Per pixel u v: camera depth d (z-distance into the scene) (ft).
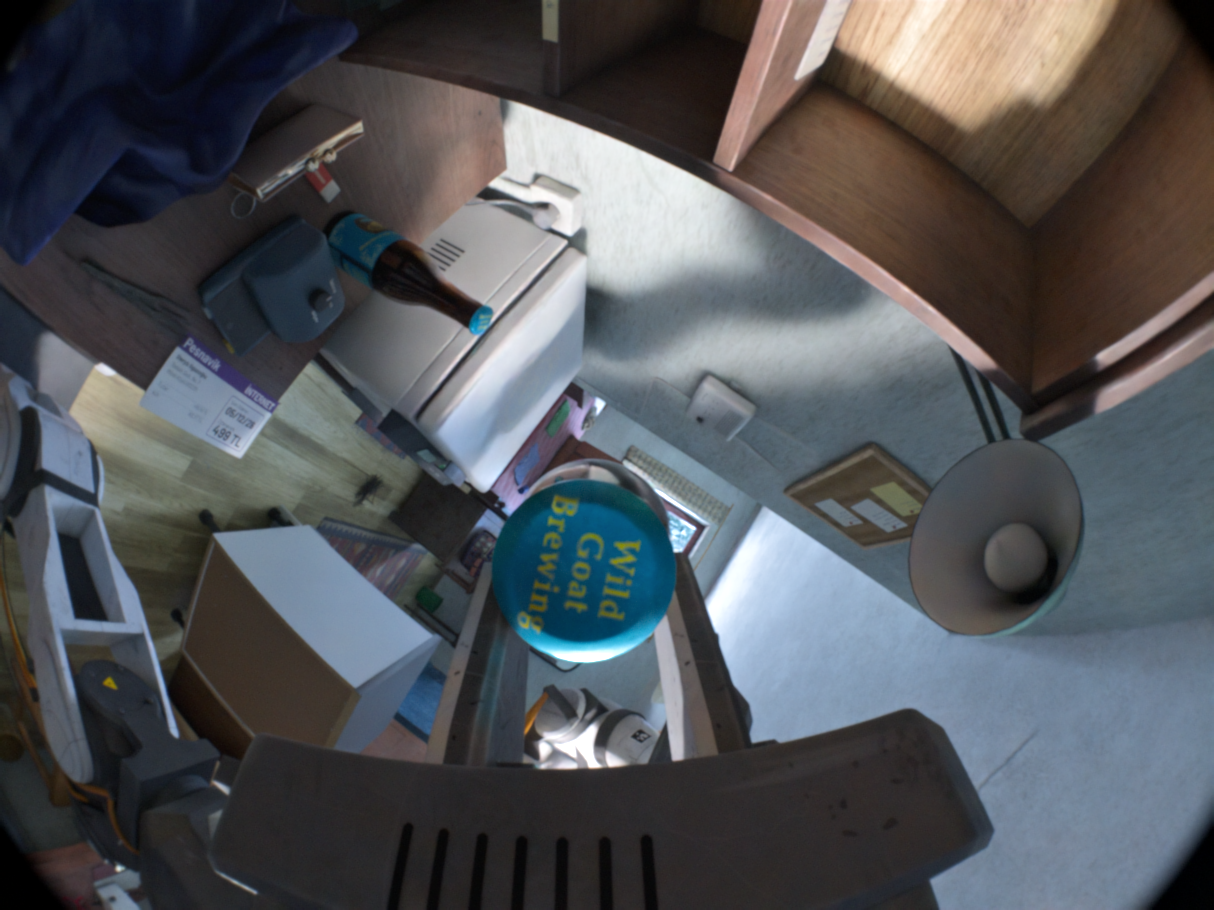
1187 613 1.106
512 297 2.313
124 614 0.944
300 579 4.474
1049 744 1.902
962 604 0.800
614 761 1.473
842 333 2.012
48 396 1.129
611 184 2.089
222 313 1.189
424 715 8.569
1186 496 0.919
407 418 2.101
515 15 1.054
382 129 1.422
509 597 0.257
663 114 0.882
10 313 0.912
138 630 0.984
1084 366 0.578
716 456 4.079
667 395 3.673
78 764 0.409
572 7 0.674
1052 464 0.662
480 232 2.436
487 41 0.980
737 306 2.336
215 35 0.546
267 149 0.950
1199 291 0.252
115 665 0.813
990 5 0.486
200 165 0.680
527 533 0.262
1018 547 0.689
